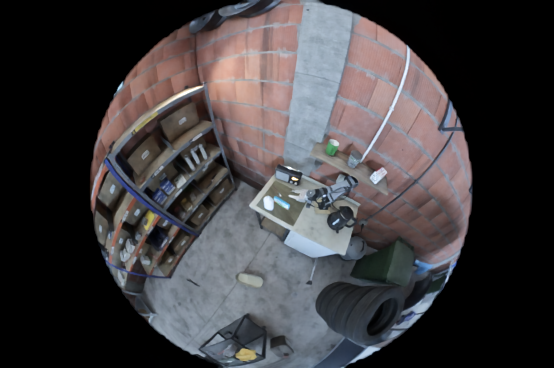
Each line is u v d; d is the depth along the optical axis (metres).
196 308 0.986
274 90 0.788
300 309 1.199
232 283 1.359
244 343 0.678
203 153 1.241
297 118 0.878
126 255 0.450
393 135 0.573
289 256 1.662
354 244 1.378
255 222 1.919
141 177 0.657
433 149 0.390
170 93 0.731
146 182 0.667
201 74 0.849
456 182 0.273
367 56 0.305
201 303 1.067
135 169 0.620
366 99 0.528
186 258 1.435
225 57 0.634
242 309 1.142
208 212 1.791
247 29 0.368
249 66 0.674
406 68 0.187
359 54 0.323
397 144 0.592
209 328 0.806
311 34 0.324
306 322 1.061
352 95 0.561
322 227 1.049
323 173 1.194
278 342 0.732
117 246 0.391
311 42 0.376
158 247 0.955
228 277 1.401
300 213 1.113
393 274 0.717
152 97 0.559
